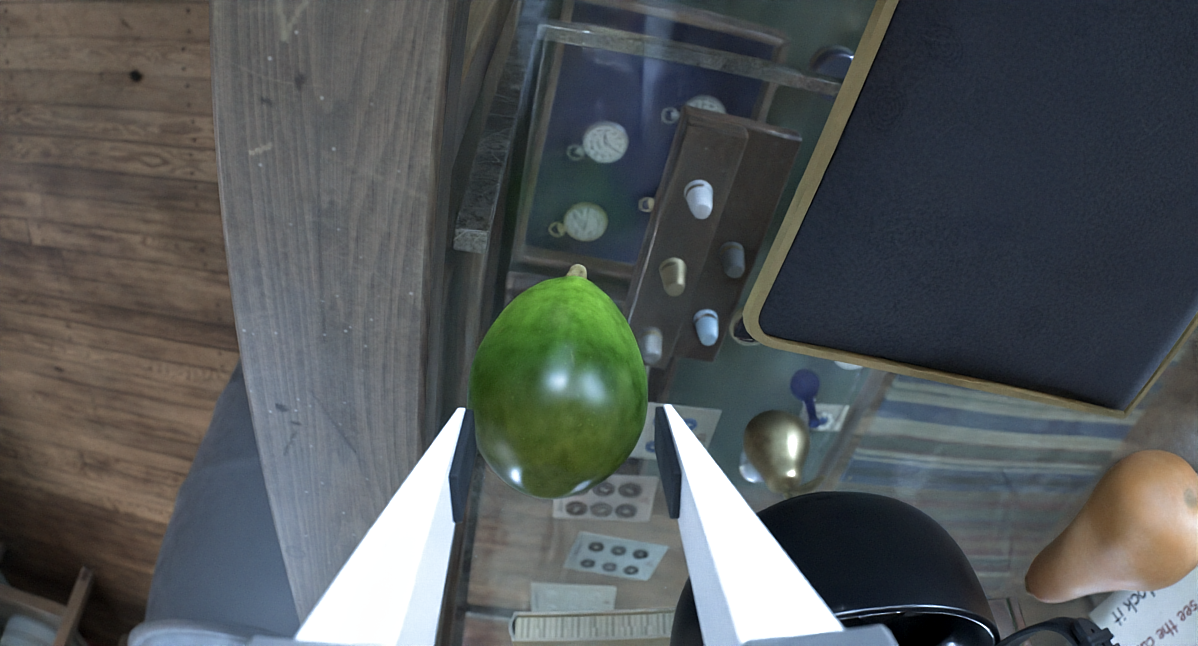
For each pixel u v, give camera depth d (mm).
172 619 830
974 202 224
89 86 1123
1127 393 280
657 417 182
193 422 1656
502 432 205
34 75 1096
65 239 1325
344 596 109
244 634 824
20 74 1091
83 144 1195
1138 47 186
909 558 265
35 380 1583
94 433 1698
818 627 103
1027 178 218
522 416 203
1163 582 281
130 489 1839
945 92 201
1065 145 209
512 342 213
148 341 1498
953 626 316
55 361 1540
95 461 1770
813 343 265
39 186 1244
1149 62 189
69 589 2266
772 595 112
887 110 207
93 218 1297
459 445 167
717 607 118
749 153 505
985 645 284
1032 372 271
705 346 611
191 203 1287
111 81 1122
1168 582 281
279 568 908
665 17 695
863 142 214
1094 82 195
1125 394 280
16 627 1979
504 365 209
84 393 1606
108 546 2041
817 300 248
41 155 1201
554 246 885
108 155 1213
